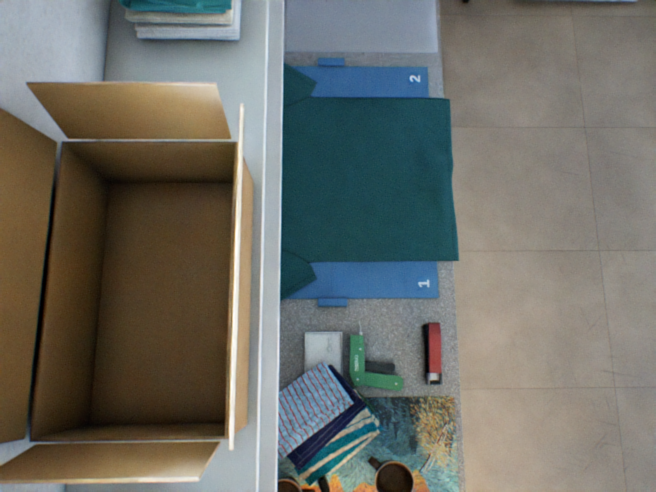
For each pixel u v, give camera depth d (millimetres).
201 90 613
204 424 755
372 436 1426
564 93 2678
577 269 2488
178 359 791
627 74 2711
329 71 1660
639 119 2659
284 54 1674
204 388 783
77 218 733
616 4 2796
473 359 2387
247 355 784
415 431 1443
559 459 2307
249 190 811
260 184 860
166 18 846
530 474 2290
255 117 884
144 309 805
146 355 791
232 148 717
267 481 1064
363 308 1512
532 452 2310
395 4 1723
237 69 902
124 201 840
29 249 633
